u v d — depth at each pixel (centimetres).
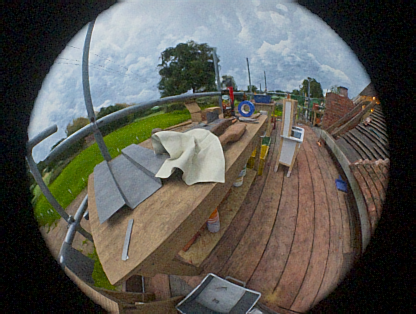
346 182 76.8
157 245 13.9
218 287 41.2
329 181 94.0
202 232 66.2
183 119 2016.1
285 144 112.8
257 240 70.2
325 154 146.9
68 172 892.7
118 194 21.2
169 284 43.1
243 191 93.4
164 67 2034.5
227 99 77.9
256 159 108.1
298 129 128.5
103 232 14.1
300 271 32.2
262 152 154.9
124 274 7.7
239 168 44.5
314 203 80.1
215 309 24.0
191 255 52.0
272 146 200.8
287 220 77.2
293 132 113.3
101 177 28.7
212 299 32.4
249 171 115.1
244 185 99.3
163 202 22.5
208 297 34.1
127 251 11.8
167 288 39.5
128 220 18.0
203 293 37.4
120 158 47.0
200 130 43.5
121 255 10.8
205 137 40.6
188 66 1958.2
